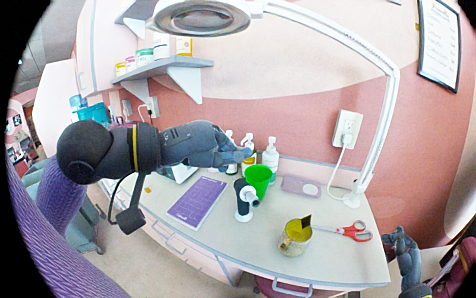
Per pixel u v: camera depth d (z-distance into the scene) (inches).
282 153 20.51
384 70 8.52
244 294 25.31
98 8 8.67
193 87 18.64
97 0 7.43
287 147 19.82
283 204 16.41
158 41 12.47
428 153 11.55
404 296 2.52
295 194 17.98
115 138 4.27
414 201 14.83
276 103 17.69
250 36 14.82
